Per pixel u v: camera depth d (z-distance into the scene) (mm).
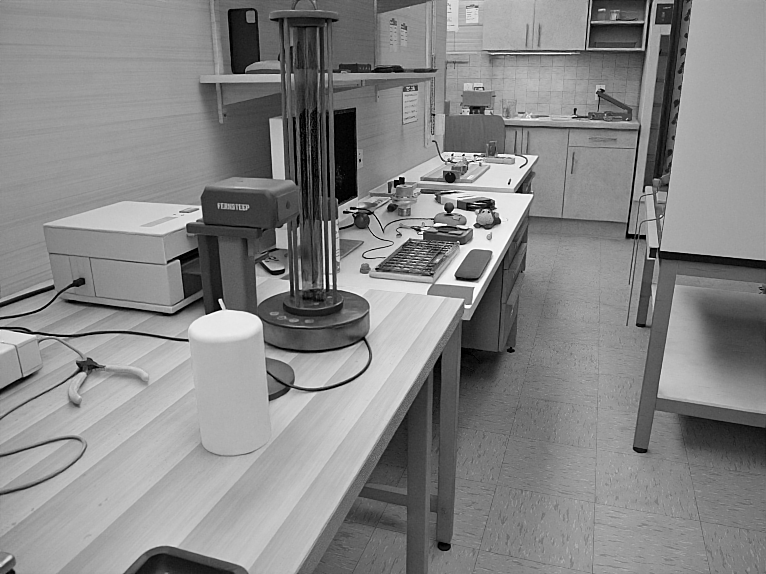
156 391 726
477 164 3343
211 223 655
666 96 2849
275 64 1459
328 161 1820
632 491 1948
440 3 3563
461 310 1001
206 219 653
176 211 1041
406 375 764
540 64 5142
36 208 1085
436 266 1669
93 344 853
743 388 2089
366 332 872
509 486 1982
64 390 728
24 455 601
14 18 997
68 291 992
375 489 1725
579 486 1977
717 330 2564
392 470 2067
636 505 1883
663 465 2075
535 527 1799
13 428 647
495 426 2321
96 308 984
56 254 976
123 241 923
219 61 1547
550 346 2993
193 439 631
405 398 717
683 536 1750
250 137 1750
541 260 4350
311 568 489
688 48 1702
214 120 1575
